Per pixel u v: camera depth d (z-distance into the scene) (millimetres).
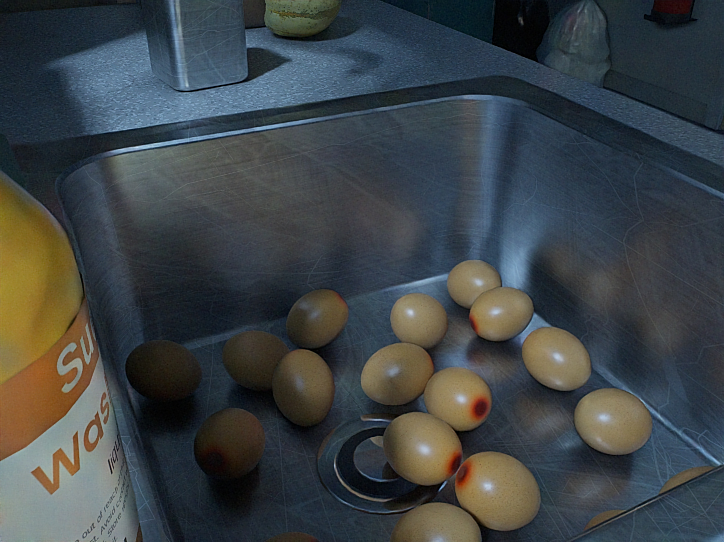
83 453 157
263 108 582
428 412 507
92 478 162
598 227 544
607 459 484
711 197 451
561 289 594
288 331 571
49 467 147
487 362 572
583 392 543
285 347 534
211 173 534
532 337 538
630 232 516
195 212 542
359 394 538
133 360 508
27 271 135
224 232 560
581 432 473
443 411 485
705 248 461
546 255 604
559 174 572
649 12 3323
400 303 558
